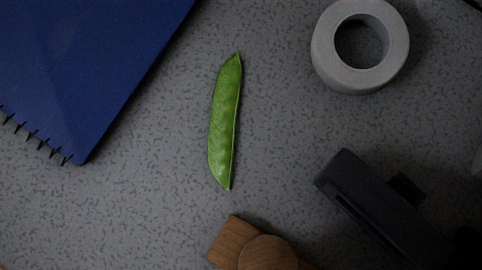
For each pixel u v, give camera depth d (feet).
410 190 2.050
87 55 2.178
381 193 2.014
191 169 2.197
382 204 2.011
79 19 2.186
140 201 2.188
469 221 2.199
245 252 1.955
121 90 2.172
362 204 2.010
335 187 2.025
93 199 2.186
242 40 2.229
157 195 2.190
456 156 2.213
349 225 2.193
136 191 2.190
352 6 2.157
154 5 2.192
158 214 2.186
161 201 2.189
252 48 2.227
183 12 2.192
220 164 2.188
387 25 2.153
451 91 2.227
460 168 2.211
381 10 2.157
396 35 2.152
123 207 2.186
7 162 2.190
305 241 2.187
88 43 2.181
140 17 2.189
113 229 2.180
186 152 2.201
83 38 2.182
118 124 2.204
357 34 2.236
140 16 2.189
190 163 2.199
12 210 2.180
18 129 2.158
